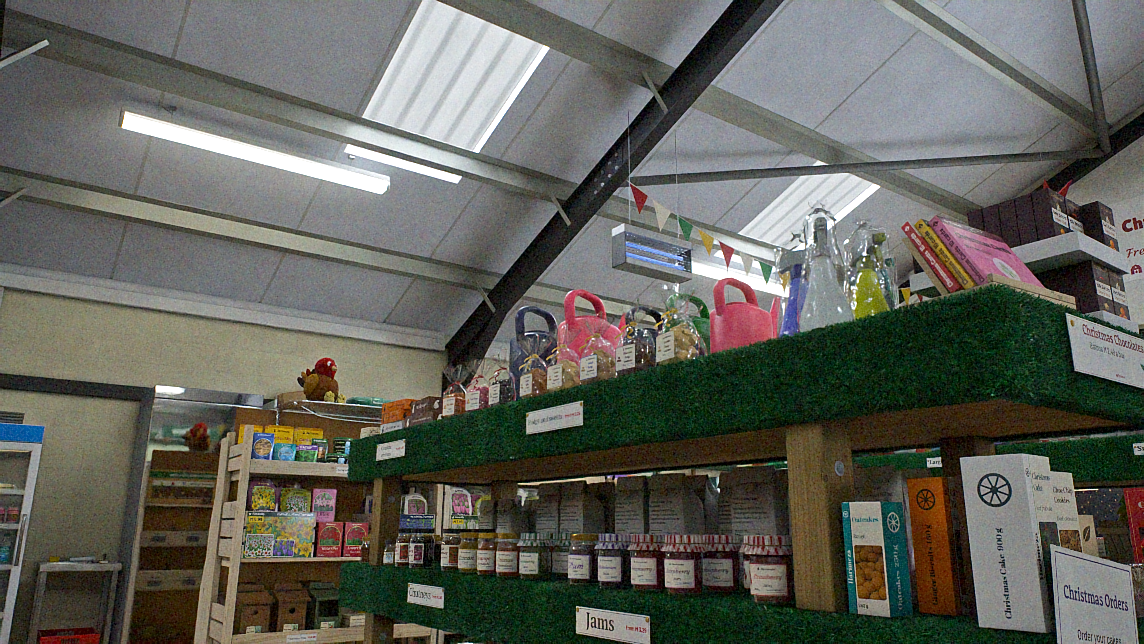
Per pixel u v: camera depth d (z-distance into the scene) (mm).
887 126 6973
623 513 2010
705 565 1425
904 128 7044
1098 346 1079
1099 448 2530
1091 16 6353
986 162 7285
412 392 7955
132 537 5700
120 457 6352
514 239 7214
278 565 4627
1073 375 1034
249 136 5617
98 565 5603
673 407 1411
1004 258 1119
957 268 1057
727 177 6697
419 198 6508
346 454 4702
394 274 7277
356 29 5082
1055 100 7066
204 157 5690
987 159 7274
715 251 8051
